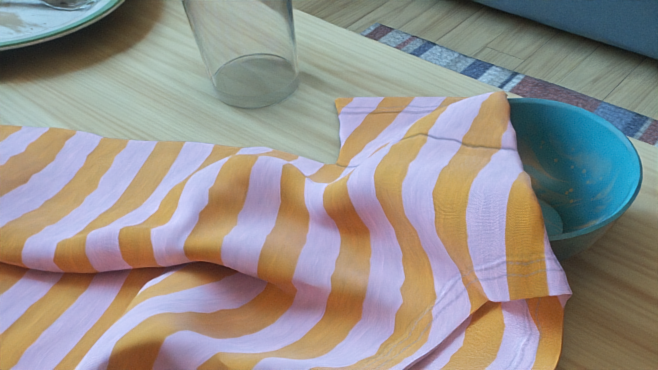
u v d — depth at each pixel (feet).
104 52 1.666
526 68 4.320
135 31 1.729
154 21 1.760
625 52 4.393
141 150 1.392
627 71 4.253
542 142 1.239
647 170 1.323
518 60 4.384
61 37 1.714
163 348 0.893
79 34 1.723
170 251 1.072
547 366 0.999
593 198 1.179
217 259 1.068
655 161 1.340
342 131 1.416
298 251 1.106
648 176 1.312
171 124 1.471
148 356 0.906
